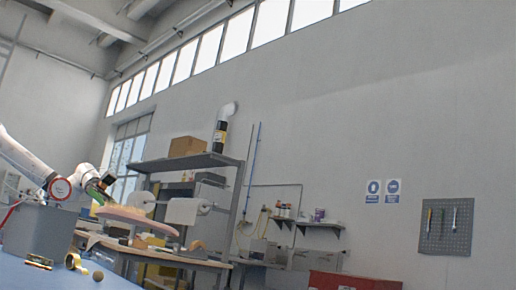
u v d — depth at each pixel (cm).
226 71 768.9
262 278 526.0
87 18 1111.3
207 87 809.9
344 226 450.0
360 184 450.6
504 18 359.3
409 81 437.3
